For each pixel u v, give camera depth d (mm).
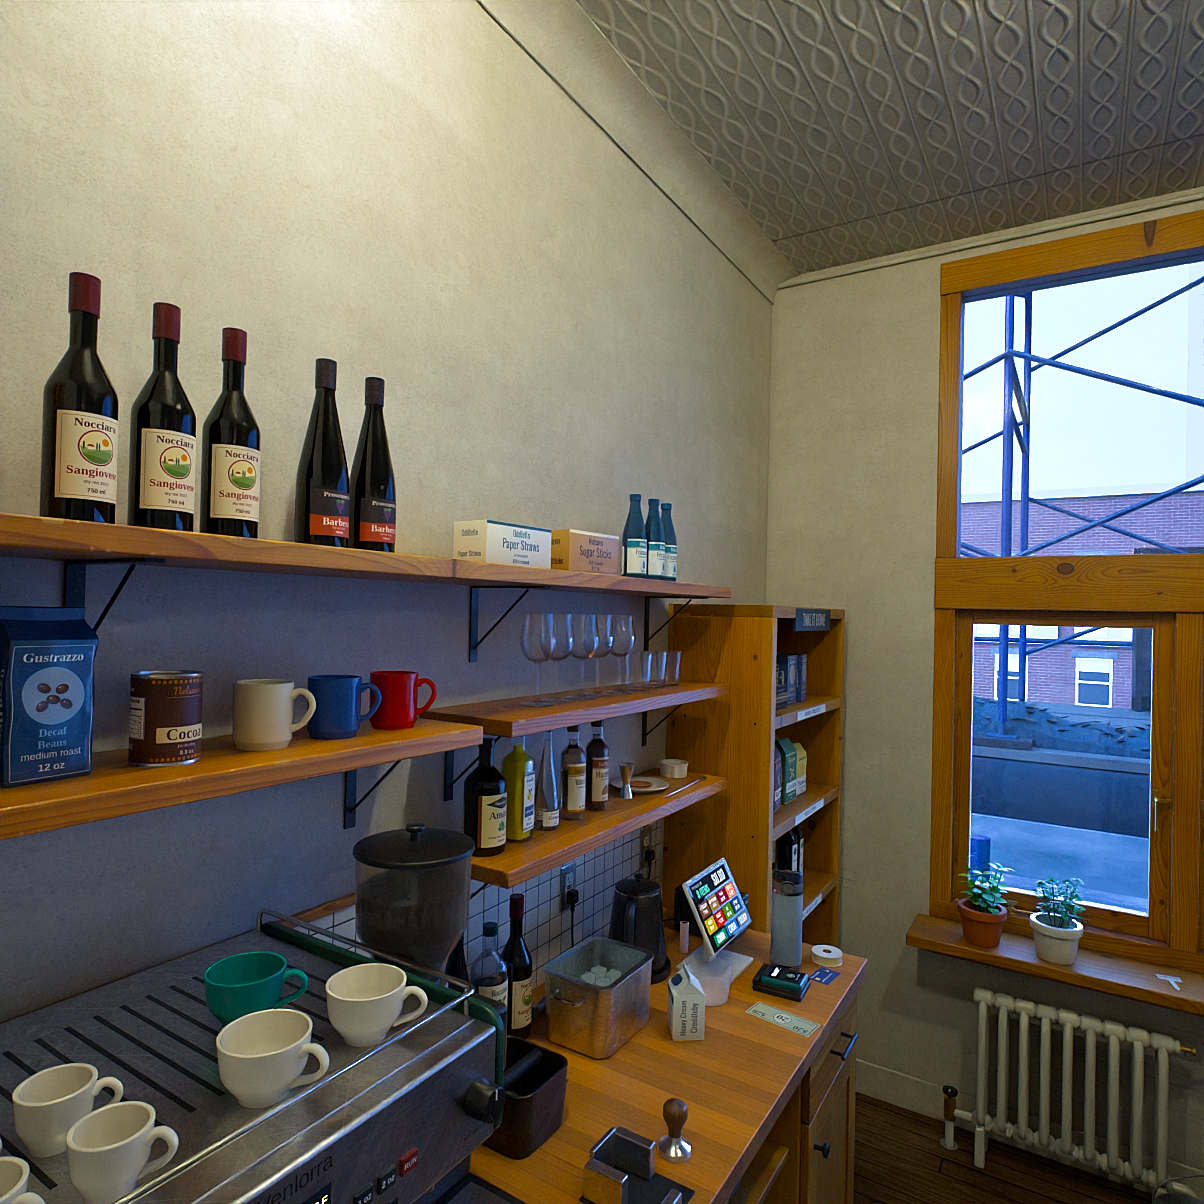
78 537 806
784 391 3219
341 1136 725
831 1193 1931
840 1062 1960
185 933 1154
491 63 1713
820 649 2998
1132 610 2551
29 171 970
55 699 870
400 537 1505
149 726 955
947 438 2877
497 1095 871
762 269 3071
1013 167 2406
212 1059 829
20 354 965
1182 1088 2463
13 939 968
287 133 1281
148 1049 845
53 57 991
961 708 2877
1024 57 1936
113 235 1055
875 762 2991
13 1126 717
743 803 2333
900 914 2930
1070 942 2473
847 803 3045
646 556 2041
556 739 1963
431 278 1566
